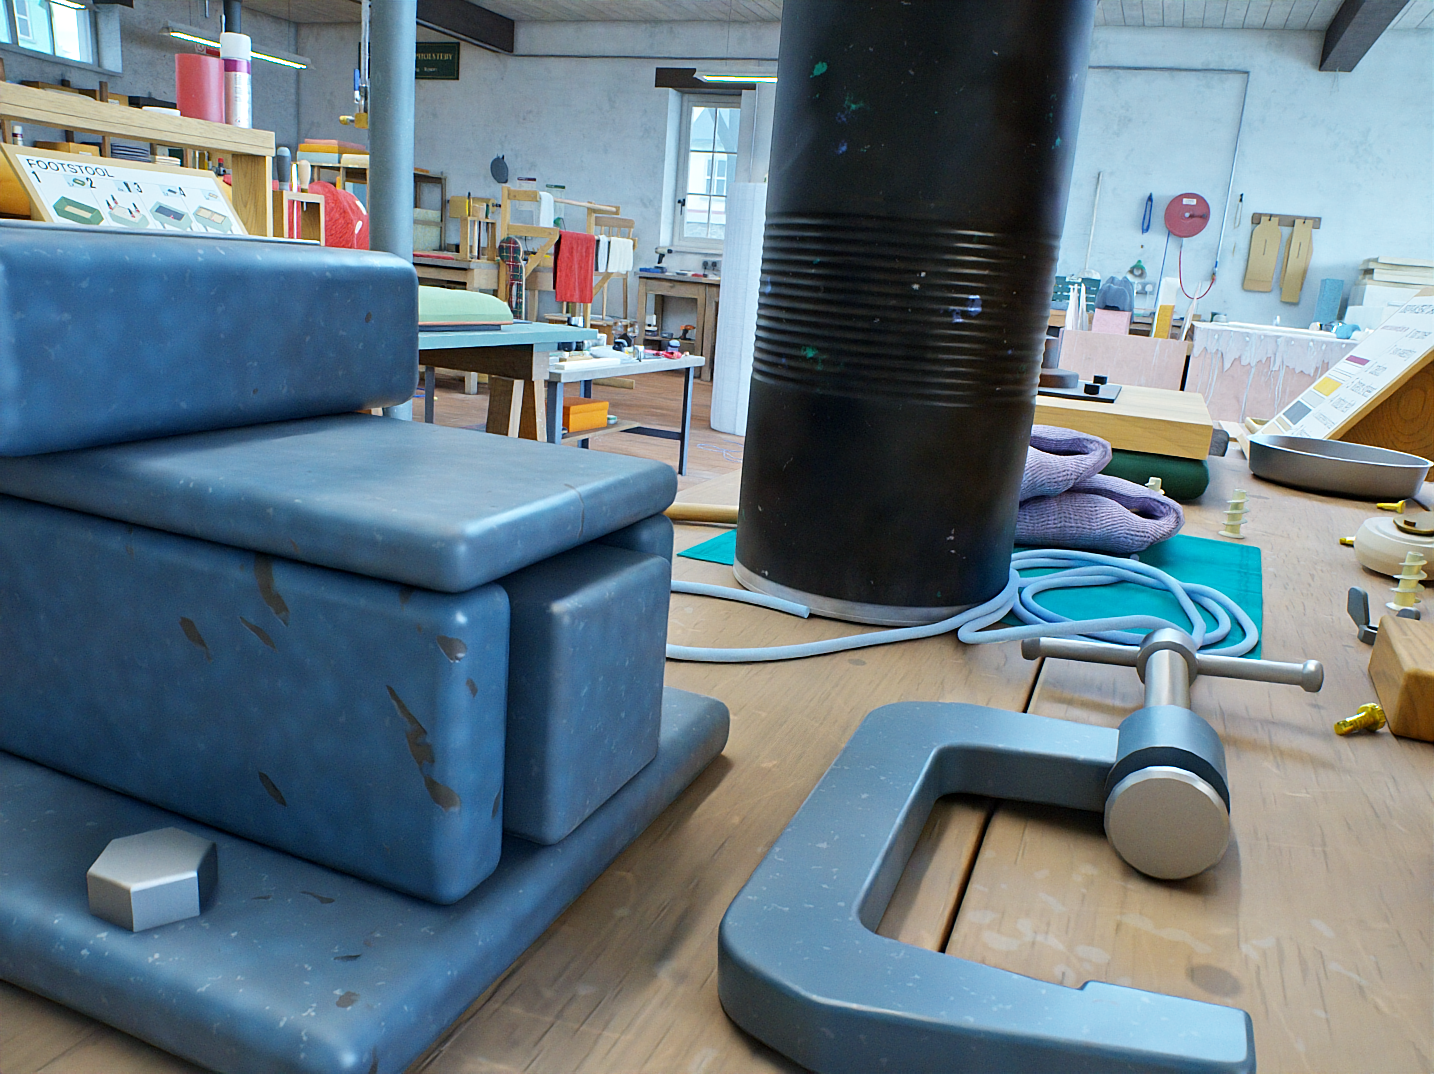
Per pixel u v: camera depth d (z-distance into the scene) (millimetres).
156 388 174
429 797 151
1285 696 317
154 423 176
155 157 9171
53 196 1829
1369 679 338
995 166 313
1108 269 8526
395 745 151
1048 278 341
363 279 215
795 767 244
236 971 140
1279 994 177
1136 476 614
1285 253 8009
